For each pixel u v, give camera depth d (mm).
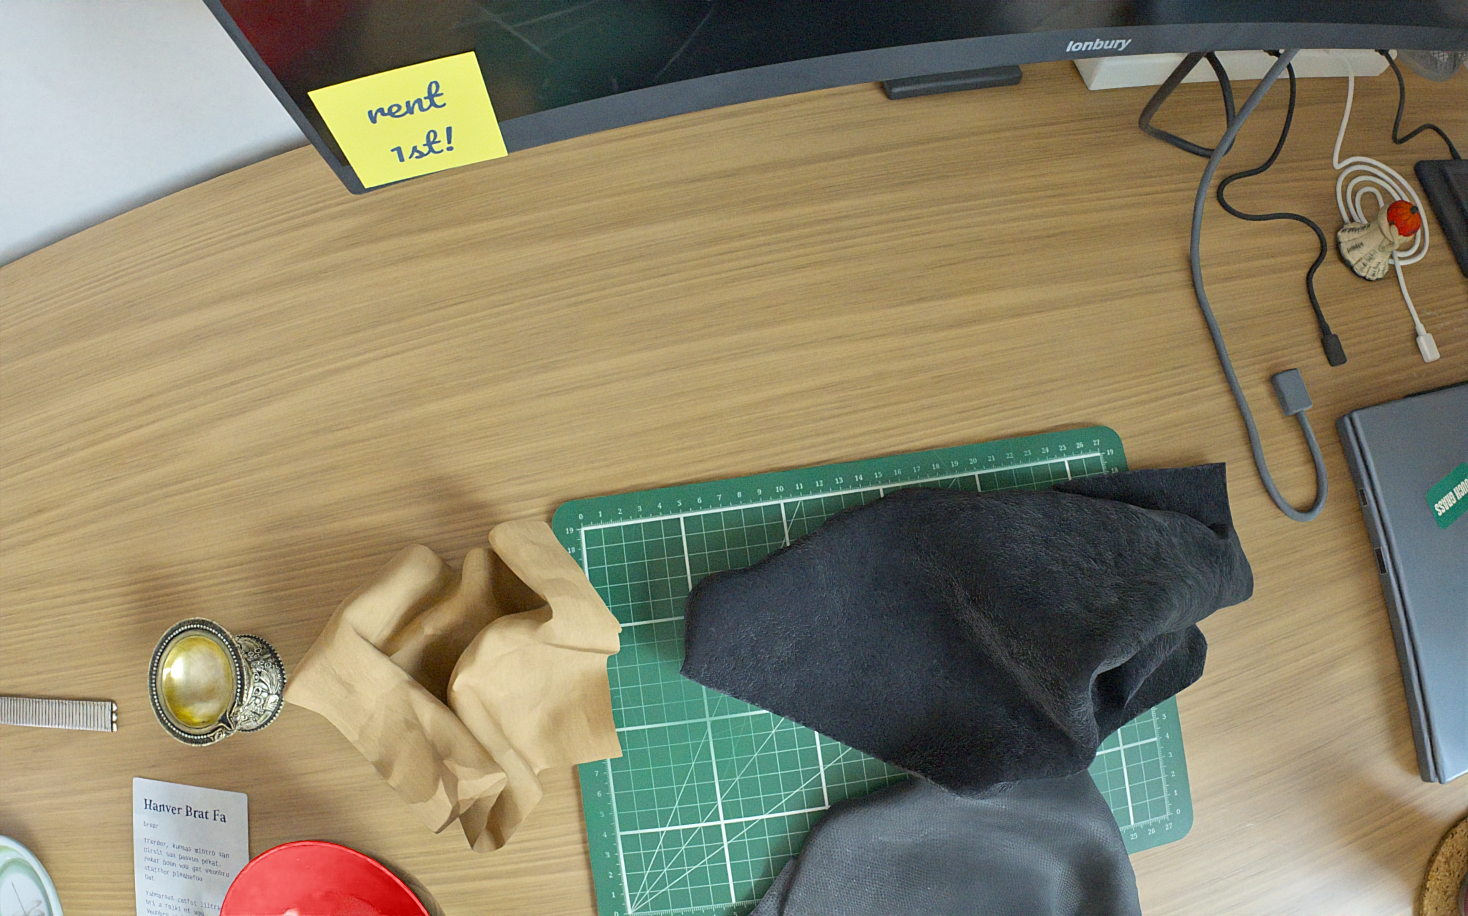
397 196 460
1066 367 421
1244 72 464
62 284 458
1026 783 344
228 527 409
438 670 375
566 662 371
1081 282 434
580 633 333
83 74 379
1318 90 473
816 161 457
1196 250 429
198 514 411
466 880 359
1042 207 447
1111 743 366
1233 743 365
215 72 422
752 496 403
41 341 447
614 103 244
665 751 372
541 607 389
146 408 430
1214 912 343
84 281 457
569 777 373
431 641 360
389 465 416
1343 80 477
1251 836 352
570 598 335
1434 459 377
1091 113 465
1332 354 413
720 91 250
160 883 355
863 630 375
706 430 416
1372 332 423
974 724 354
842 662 373
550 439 417
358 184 248
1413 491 373
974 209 447
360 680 321
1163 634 365
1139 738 366
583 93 235
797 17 222
